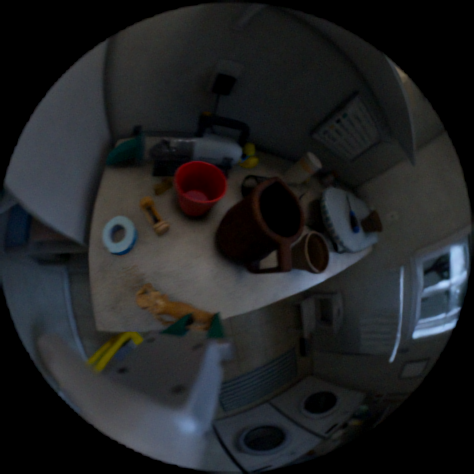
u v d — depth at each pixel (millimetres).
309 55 116
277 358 1151
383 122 260
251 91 272
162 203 313
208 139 297
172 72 168
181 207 311
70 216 163
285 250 193
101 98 127
